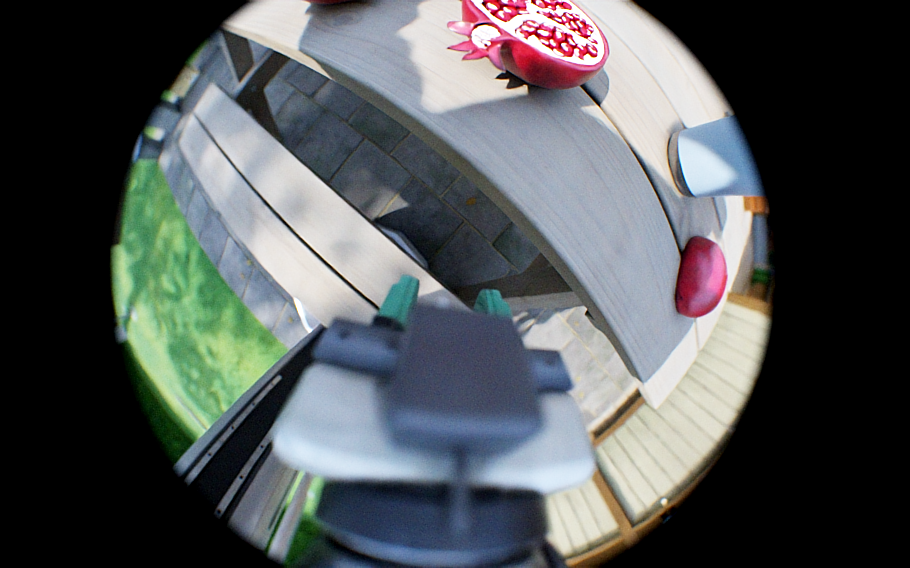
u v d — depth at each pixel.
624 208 0.137
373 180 0.811
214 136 0.332
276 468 0.155
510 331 0.051
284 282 0.442
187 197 0.731
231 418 0.173
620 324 0.161
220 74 0.540
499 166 0.130
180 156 0.649
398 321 0.088
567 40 0.063
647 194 0.134
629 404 1.222
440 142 0.133
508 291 0.484
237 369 1.010
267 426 0.203
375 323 0.081
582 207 0.137
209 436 0.125
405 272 0.447
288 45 0.093
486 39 0.068
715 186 0.080
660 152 0.124
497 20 0.061
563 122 0.122
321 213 0.413
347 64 0.106
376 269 0.444
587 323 0.994
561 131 0.124
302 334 0.953
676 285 0.156
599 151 0.127
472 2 0.057
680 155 0.104
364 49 0.103
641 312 0.160
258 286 0.889
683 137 0.095
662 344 0.174
